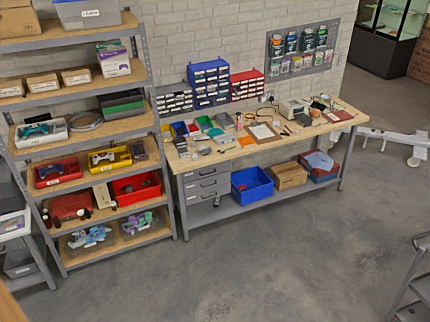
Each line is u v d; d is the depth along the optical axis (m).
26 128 2.369
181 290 2.779
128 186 2.973
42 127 2.378
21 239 2.449
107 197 2.770
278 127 2.982
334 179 3.525
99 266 3.002
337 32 3.129
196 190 2.851
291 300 2.676
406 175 3.793
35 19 1.939
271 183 3.257
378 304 2.635
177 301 2.706
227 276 2.862
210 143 2.836
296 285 2.775
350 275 2.833
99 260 3.052
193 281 2.838
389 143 4.283
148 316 2.623
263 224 3.299
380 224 3.252
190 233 3.247
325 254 3.002
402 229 3.197
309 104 3.259
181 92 2.766
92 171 2.544
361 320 2.543
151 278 2.880
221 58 2.845
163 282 2.844
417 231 3.174
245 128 2.995
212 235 3.216
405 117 4.751
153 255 3.064
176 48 2.661
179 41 2.640
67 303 2.745
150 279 2.873
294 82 3.272
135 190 2.974
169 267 2.956
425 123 4.608
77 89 2.152
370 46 5.763
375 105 5.056
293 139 2.857
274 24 2.865
